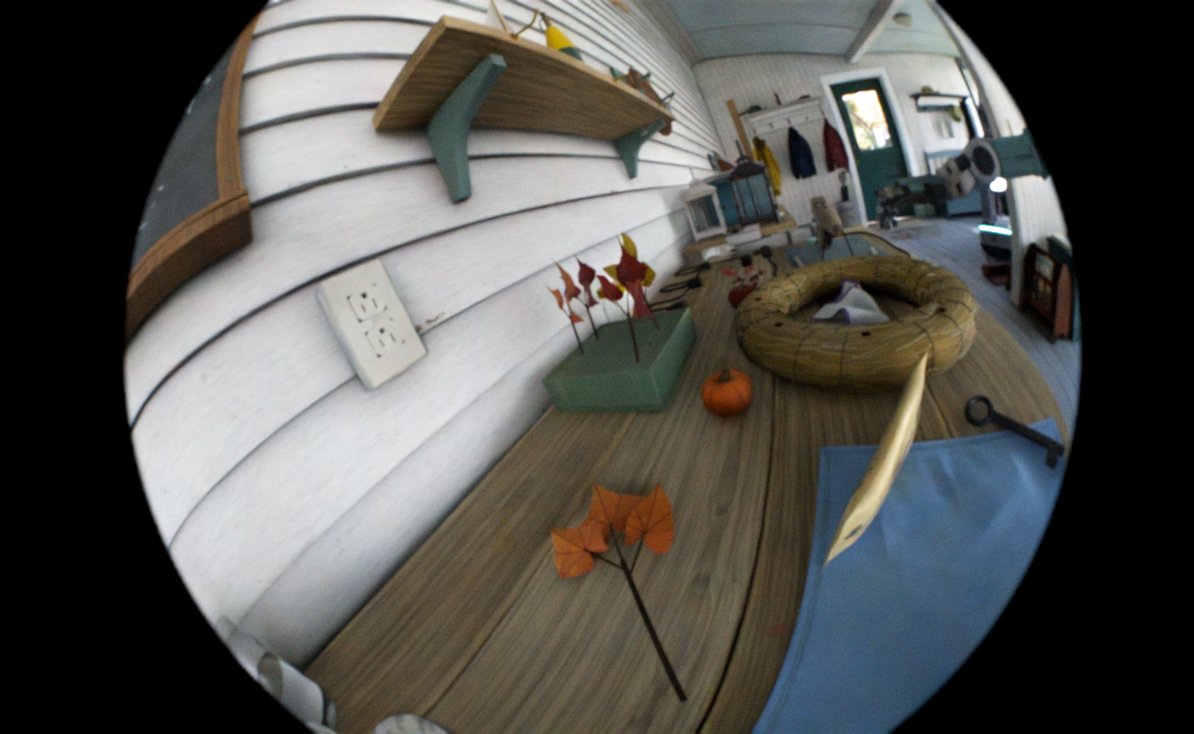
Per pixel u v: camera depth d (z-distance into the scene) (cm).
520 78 32.4
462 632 16.1
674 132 151.0
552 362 52.4
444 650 14.6
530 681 12.0
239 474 14.9
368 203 28.8
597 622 15.2
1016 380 11.1
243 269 16.8
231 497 13.3
